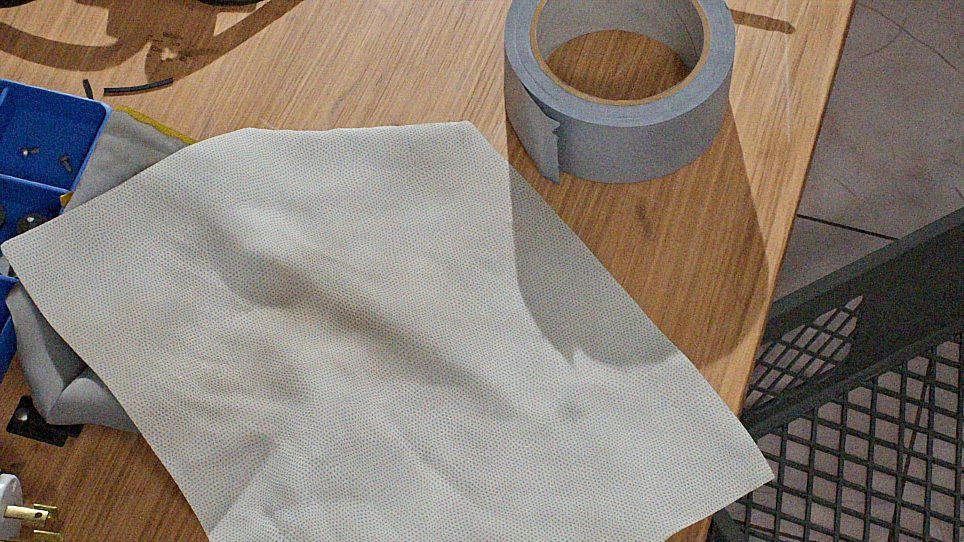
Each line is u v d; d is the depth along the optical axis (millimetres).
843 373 1862
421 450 994
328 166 1077
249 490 981
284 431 989
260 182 1061
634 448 994
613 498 978
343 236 1056
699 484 984
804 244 1957
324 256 1042
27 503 982
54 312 1003
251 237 1040
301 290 1033
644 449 993
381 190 1072
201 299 1028
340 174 1075
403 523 974
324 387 994
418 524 974
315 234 1054
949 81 2057
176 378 993
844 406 1859
